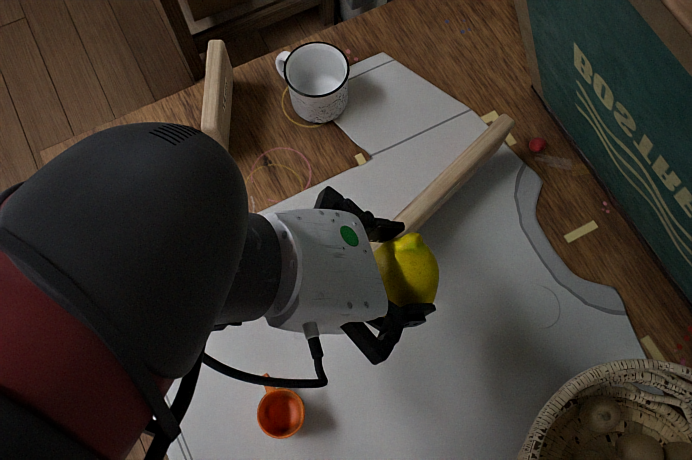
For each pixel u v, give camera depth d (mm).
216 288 202
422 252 511
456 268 744
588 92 498
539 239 757
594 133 591
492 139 689
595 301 731
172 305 178
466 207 772
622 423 671
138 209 181
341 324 427
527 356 709
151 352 169
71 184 178
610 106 455
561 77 570
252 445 671
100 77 1757
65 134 1692
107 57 1780
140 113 816
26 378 144
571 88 557
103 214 173
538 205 777
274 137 806
